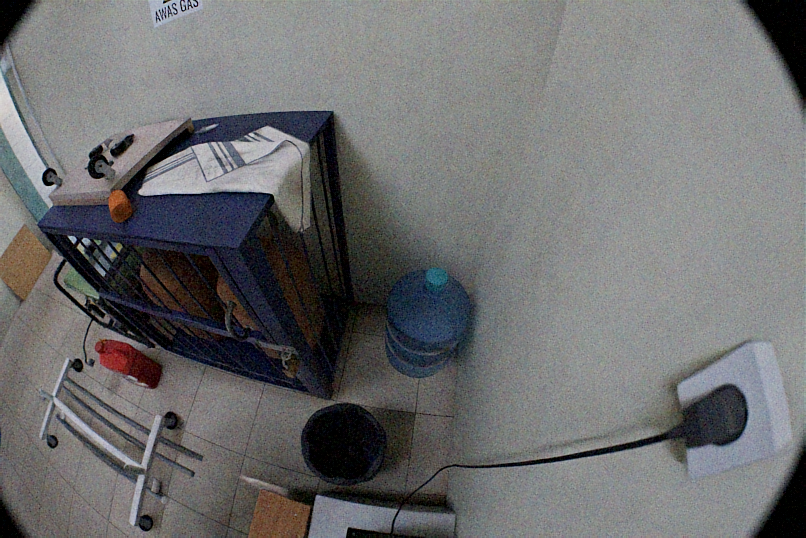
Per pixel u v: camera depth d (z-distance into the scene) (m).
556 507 0.271
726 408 0.077
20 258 1.083
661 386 0.177
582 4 0.281
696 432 0.091
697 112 0.136
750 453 0.053
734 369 0.086
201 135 0.572
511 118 0.569
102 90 0.524
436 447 0.933
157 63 0.493
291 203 0.465
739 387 0.079
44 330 1.030
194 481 0.776
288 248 0.820
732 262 0.117
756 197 0.089
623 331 0.252
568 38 0.356
